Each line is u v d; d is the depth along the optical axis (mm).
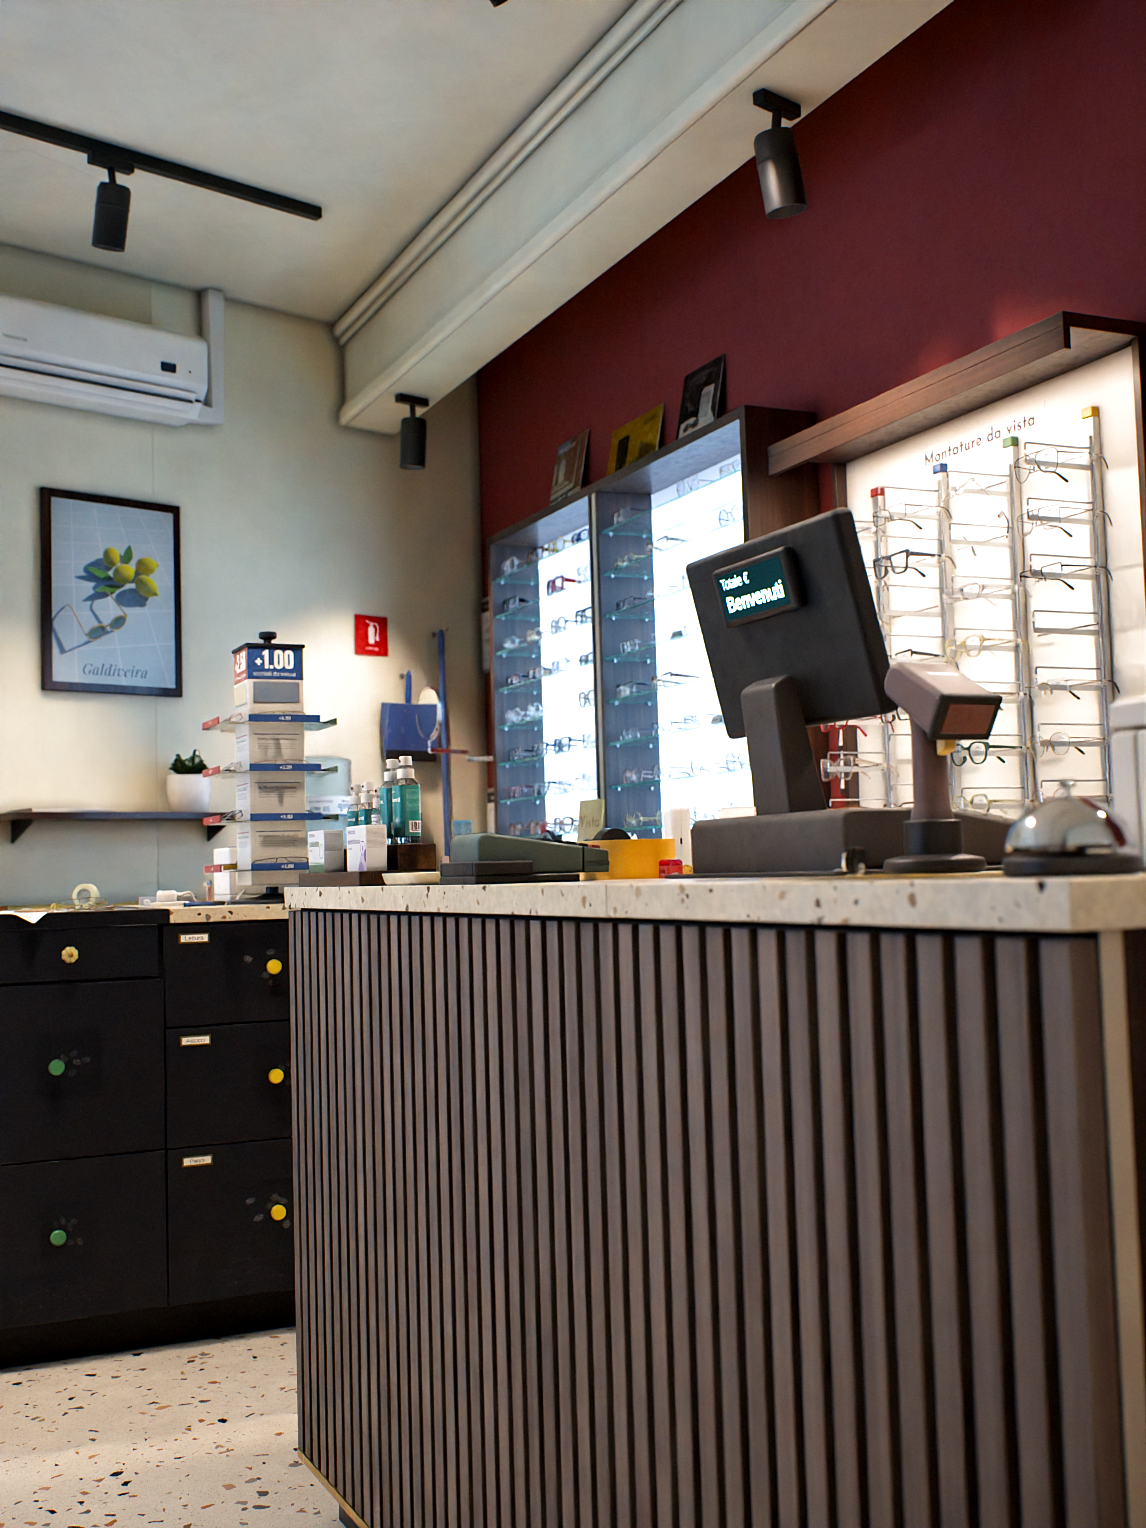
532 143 4564
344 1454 2235
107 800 5455
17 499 5314
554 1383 1605
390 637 6295
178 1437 2789
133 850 5506
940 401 3566
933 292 3976
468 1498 1809
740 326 4797
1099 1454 931
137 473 5613
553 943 1605
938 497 3890
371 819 2421
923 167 4012
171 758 5626
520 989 1679
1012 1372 1008
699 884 1336
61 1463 2681
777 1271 1235
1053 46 3594
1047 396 3584
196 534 5752
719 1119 1313
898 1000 1099
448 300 5217
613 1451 1496
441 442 6533
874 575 4163
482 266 4955
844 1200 1155
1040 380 3585
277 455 6003
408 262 5472
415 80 4322
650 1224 1420
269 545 5953
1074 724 3369
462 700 6515
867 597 1641
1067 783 1052
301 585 6035
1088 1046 950
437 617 6458
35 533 5348
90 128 4542
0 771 5213
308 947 2388
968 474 3827
